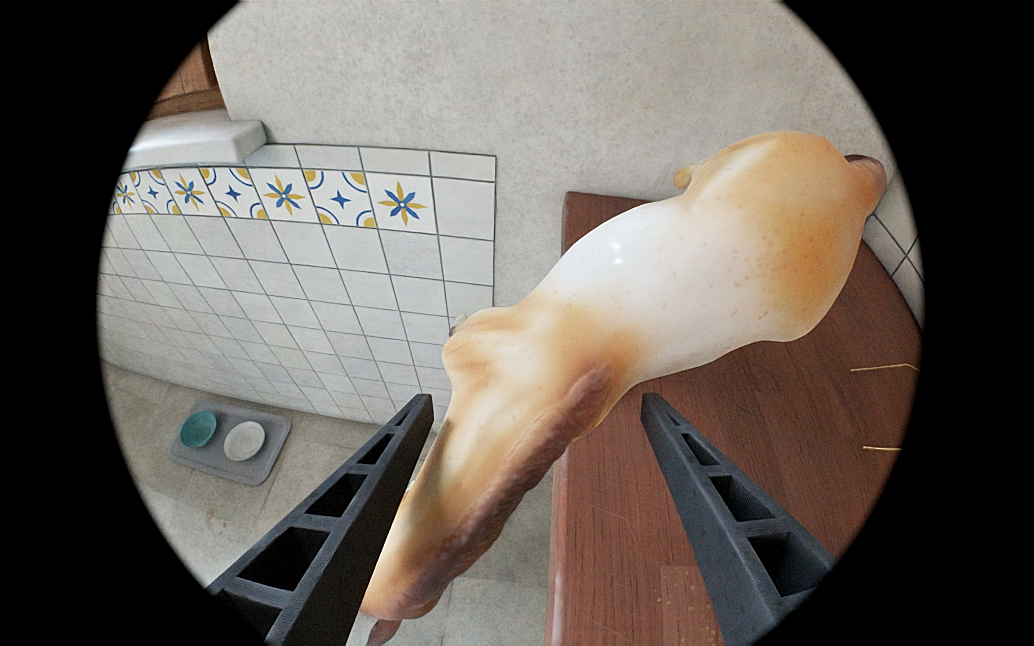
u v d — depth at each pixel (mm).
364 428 1160
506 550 943
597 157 455
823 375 295
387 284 666
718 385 285
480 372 95
